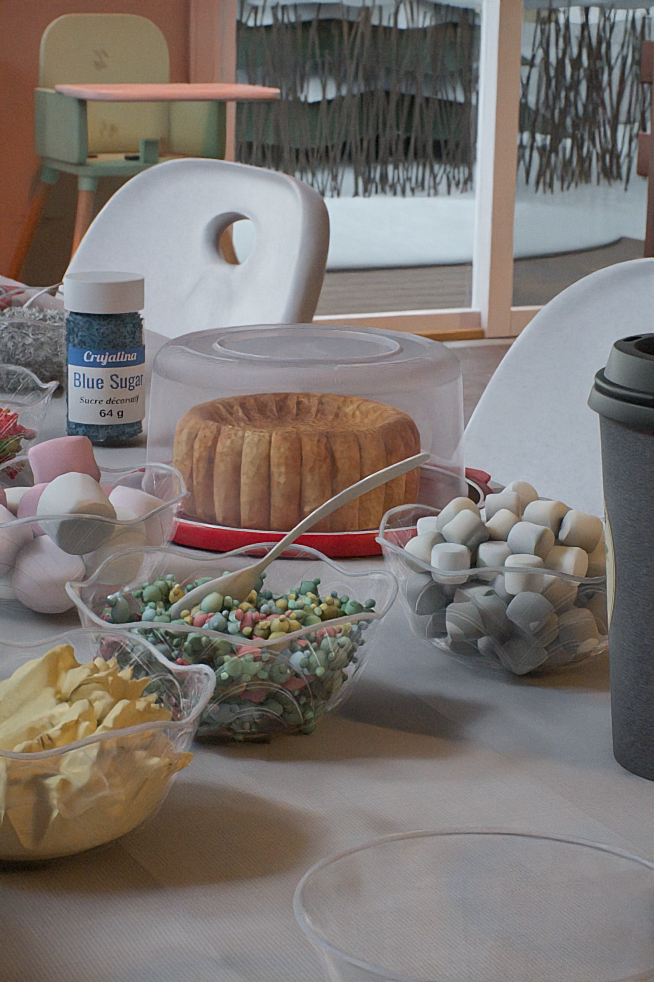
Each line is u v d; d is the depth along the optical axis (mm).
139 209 2213
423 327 6338
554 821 791
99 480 1073
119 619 873
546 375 1577
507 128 6265
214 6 5788
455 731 882
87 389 1361
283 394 1258
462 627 929
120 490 1038
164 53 5486
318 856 756
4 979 661
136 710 742
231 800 805
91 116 5439
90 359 1356
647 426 789
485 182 6315
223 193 2115
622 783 829
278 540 1122
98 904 714
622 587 824
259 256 2021
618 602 828
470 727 887
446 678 947
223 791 813
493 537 953
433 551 940
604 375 823
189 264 2135
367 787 820
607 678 951
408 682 940
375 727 884
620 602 827
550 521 948
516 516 957
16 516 1049
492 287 6350
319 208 1933
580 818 795
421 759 850
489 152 6282
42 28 5604
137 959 676
